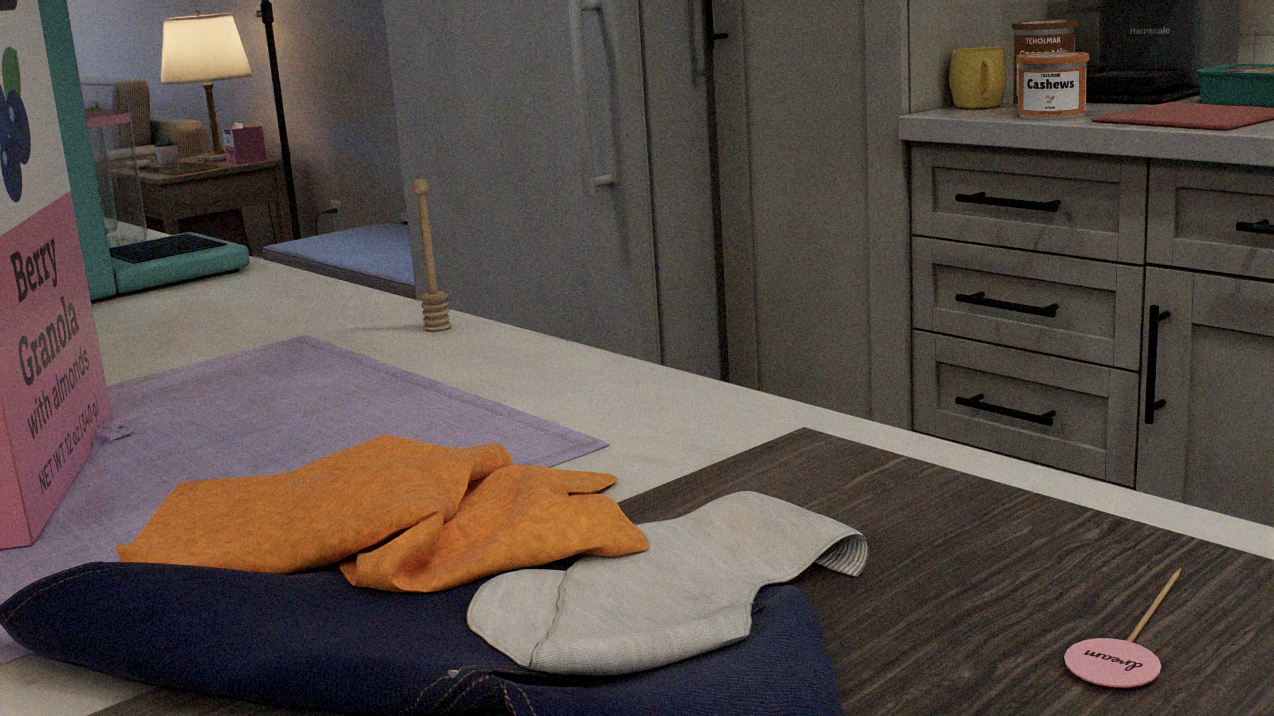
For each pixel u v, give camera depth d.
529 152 2.444
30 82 0.691
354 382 0.833
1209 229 1.703
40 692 0.480
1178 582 0.499
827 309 2.236
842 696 0.440
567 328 2.485
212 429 0.761
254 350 0.924
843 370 2.241
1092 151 1.764
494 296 2.649
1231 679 0.431
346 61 4.497
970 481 0.609
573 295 2.445
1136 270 1.788
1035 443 1.984
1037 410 1.976
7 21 0.659
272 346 0.931
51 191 0.710
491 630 0.473
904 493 0.601
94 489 0.678
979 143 1.898
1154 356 1.753
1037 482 0.609
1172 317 1.764
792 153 2.212
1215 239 1.700
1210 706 0.417
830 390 2.275
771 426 0.707
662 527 0.568
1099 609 0.484
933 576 0.520
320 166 4.820
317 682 0.441
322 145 4.770
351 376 0.846
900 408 2.154
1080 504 0.581
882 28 1.999
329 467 0.683
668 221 2.331
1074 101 1.837
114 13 6.029
